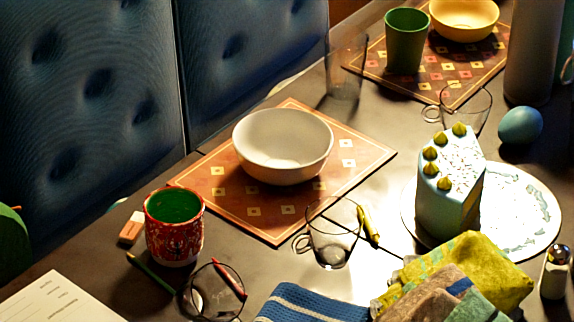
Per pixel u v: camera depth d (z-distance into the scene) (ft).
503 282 6.725
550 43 7.874
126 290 6.950
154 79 8.713
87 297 6.904
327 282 7.025
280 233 7.260
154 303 6.888
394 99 8.151
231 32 9.203
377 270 7.096
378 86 8.240
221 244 7.213
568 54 8.166
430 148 7.272
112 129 8.564
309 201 7.449
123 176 8.843
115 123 8.566
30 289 6.934
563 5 7.790
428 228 7.264
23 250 7.328
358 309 6.855
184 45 8.976
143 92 8.670
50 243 8.581
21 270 7.380
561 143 7.885
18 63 7.812
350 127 7.949
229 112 9.575
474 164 7.256
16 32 7.720
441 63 8.396
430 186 7.136
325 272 7.077
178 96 9.035
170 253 6.990
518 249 7.206
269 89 9.837
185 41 8.965
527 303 6.939
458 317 6.512
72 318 6.795
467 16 8.696
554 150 7.837
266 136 7.711
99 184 8.672
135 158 8.842
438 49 8.503
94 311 6.834
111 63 8.362
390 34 8.145
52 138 8.199
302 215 7.366
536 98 8.076
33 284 6.961
